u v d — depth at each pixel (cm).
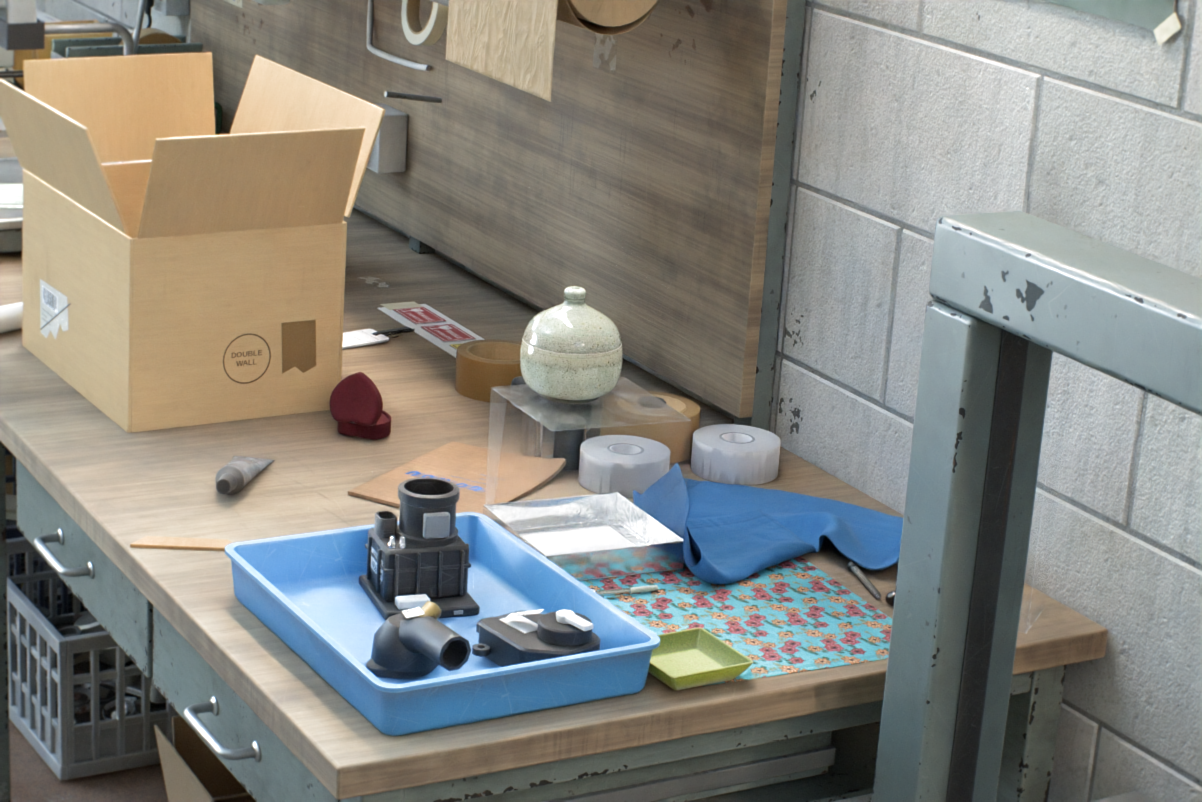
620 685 213.9
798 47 273.0
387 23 355.6
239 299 275.5
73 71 297.2
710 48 281.4
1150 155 226.8
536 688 209.2
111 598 256.8
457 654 211.0
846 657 226.3
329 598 230.5
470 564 229.6
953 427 199.0
